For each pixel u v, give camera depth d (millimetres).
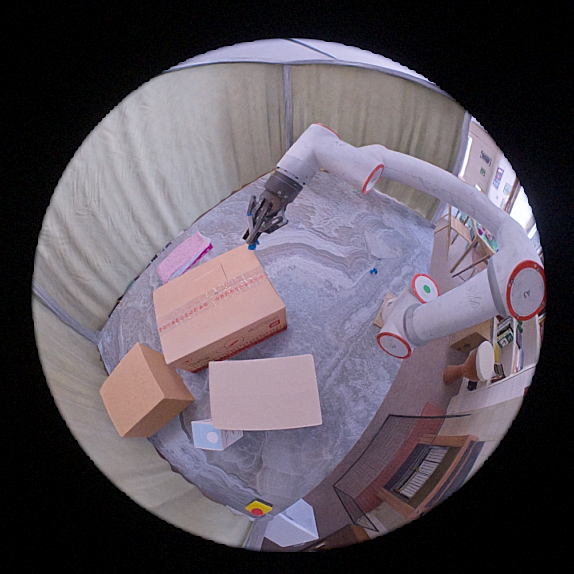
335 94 626
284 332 673
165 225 825
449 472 283
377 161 265
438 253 1861
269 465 441
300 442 486
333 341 652
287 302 729
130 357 428
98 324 647
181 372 597
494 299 161
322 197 1062
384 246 864
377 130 740
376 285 757
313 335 665
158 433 460
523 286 80
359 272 789
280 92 718
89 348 510
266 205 373
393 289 746
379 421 1090
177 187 756
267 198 383
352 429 498
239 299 531
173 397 424
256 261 591
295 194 364
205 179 877
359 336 657
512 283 105
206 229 950
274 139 1070
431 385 1168
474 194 181
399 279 770
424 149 636
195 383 581
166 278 752
